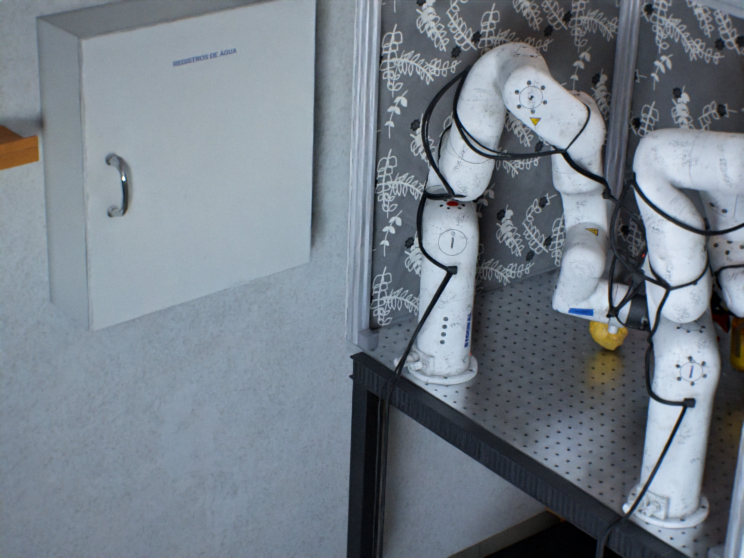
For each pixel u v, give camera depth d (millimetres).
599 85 3399
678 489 2676
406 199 3178
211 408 3336
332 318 3464
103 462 3206
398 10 3002
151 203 2886
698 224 2512
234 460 3426
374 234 3159
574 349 3206
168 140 2863
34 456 3096
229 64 2890
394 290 3244
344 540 3729
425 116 2898
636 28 3362
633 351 3207
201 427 3336
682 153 2500
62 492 3168
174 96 2839
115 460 3223
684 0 3260
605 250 3038
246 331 3324
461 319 3038
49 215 2915
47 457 3116
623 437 2933
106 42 2717
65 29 2729
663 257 2528
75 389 3102
